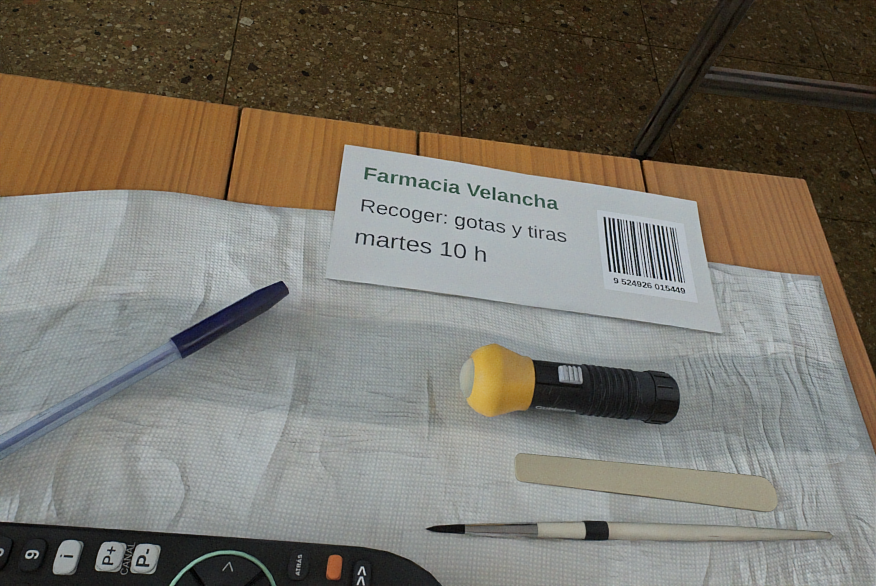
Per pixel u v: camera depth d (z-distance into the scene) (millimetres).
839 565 359
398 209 417
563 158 467
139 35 1391
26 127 400
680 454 373
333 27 1507
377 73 1464
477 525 330
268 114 438
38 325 344
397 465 342
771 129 1606
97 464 318
